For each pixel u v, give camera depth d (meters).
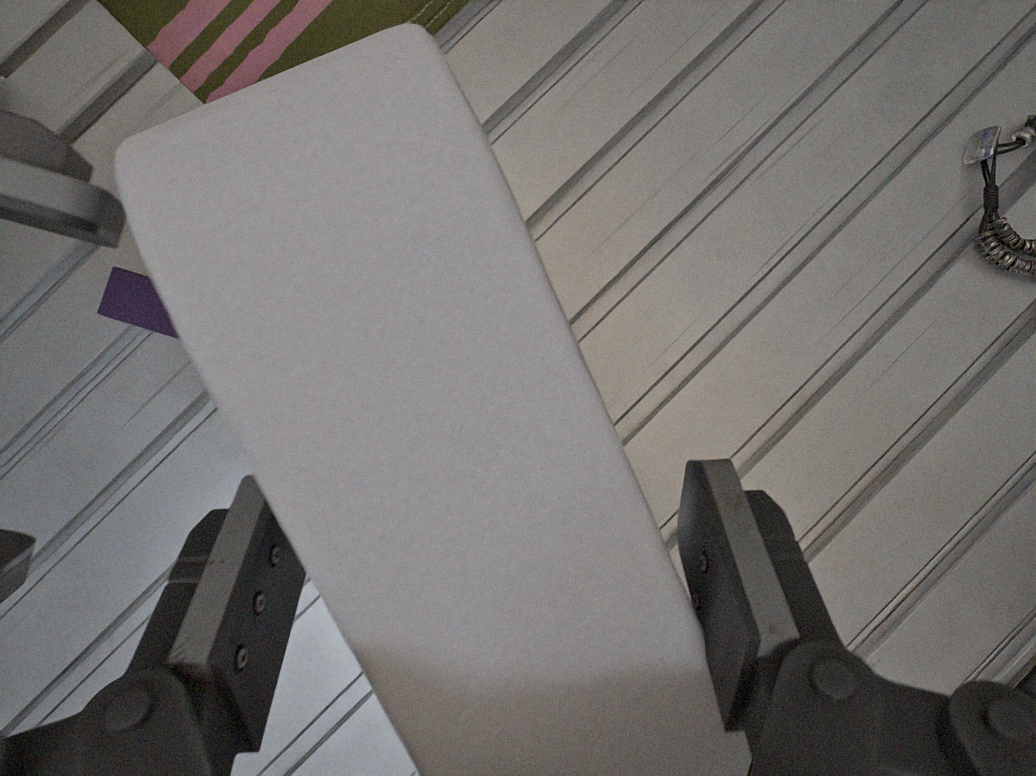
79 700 0.339
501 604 0.109
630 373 0.346
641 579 0.112
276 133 0.100
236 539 0.108
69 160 0.107
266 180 0.099
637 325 0.347
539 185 0.353
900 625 0.335
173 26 0.357
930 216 0.349
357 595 0.105
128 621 0.353
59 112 0.359
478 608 0.109
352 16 0.356
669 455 0.343
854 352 0.357
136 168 0.100
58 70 0.361
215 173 0.099
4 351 0.351
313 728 0.348
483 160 0.101
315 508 0.103
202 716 0.090
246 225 0.098
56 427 0.348
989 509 0.350
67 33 0.362
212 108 0.105
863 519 0.339
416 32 0.106
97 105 0.365
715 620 0.110
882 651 0.335
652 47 0.357
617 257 0.350
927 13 0.356
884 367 0.344
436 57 0.104
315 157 0.099
